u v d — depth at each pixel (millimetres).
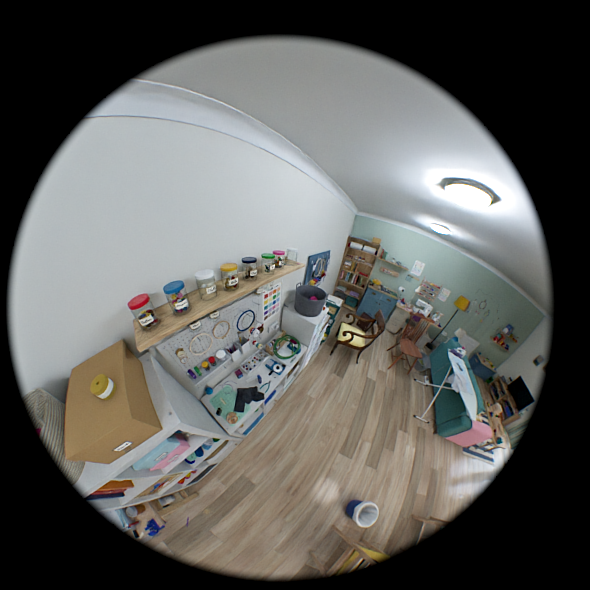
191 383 756
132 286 352
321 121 274
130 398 204
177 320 418
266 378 1130
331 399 1615
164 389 367
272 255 736
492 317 1123
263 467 916
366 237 2677
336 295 3577
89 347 238
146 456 217
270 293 1158
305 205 1000
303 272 1526
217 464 853
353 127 263
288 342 1495
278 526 391
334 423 1341
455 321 1885
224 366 952
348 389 1729
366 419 1338
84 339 219
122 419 149
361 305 3054
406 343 1923
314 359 2172
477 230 469
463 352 1030
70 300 161
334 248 2153
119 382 213
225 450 822
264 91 140
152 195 275
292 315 1395
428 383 1585
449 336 2072
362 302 3007
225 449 820
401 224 2034
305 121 289
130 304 292
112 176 139
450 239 1285
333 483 752
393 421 1241
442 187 356
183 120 170
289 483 783
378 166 510
